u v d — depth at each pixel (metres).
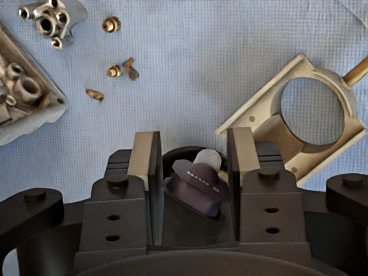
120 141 0.441
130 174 0.193
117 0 0.416
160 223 0.208
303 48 0.373
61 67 0.446
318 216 0.176
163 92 0.419
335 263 0.178
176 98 0.416
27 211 0.172
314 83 0.376
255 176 0.184
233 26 0.387
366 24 0.356
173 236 0.379
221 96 0.403
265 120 0.380
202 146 0.418
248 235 0.144
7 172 0.490
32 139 0.473
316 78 0.361
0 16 0.456
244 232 0.145
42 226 0.173
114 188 0.182
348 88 0.358
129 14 0.415
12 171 0.488
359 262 0.177
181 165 0.211
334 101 0.374
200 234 0.392
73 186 0.468
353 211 0.170
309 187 0.395
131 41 0.419
